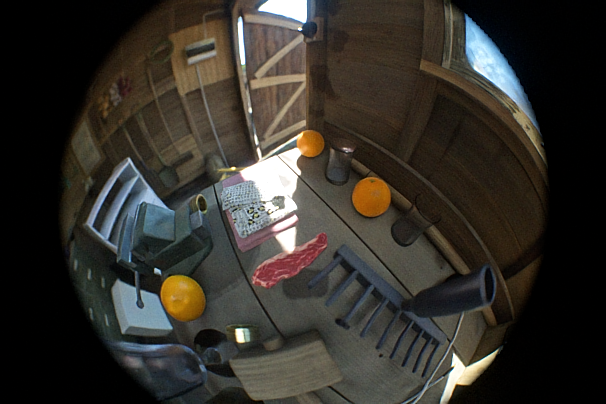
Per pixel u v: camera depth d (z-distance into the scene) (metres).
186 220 0.181
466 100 0.088
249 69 0.940
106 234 0.245
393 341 0.117
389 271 0.200
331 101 0.435
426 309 0.079
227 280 0.189
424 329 0.097
